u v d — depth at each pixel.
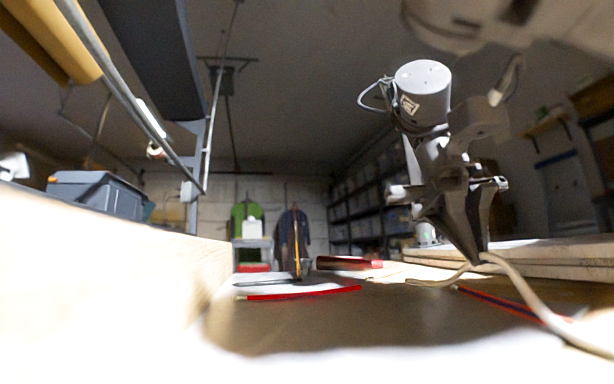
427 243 0.531
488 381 0.065
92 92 2.335
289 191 5.475
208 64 2.408
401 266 0.529
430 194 0.207
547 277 0.172
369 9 1.840
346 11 1.872
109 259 0.069
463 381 0.071
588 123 1.003
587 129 1.070
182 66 0.799
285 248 3.778
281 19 1.934
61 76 0.352
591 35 0.057
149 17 0.542
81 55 0.331
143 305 0.092
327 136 4.629
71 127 2.969
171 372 0.089
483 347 0.094
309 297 0.290
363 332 0.155
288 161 5.762
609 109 0.808
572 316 0.086
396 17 1.913
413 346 0.118
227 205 4.999
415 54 2.419
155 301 0.107
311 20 1.973
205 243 0.263
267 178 5.490
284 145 4.928
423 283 0.266
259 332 0.164
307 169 5.842
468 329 0.122
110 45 1.745
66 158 4.049
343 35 2.180
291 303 0.261
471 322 0.131
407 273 0.416
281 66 2.616
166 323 0.116
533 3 0.058
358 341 0.139
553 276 0.164
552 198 1.408
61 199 0.216
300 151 5.307
